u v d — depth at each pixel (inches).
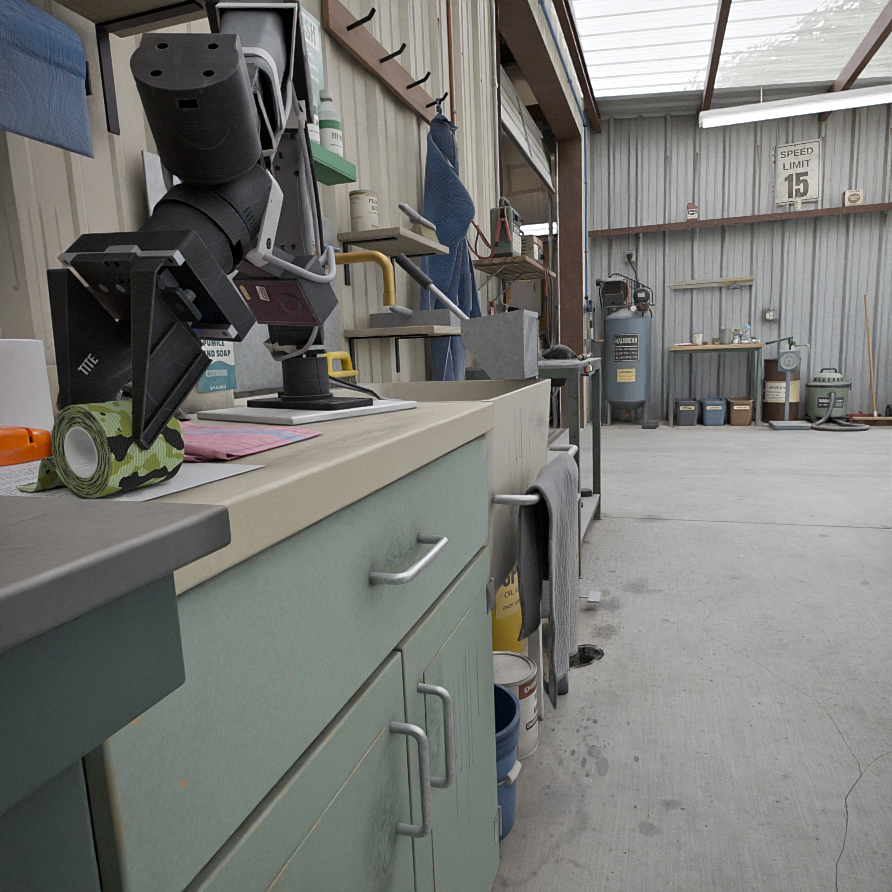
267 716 16.70
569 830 49.38
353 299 71.84
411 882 26.68
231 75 14.23
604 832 49.03
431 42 94.50
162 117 14.39
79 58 30.04
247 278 19.54
